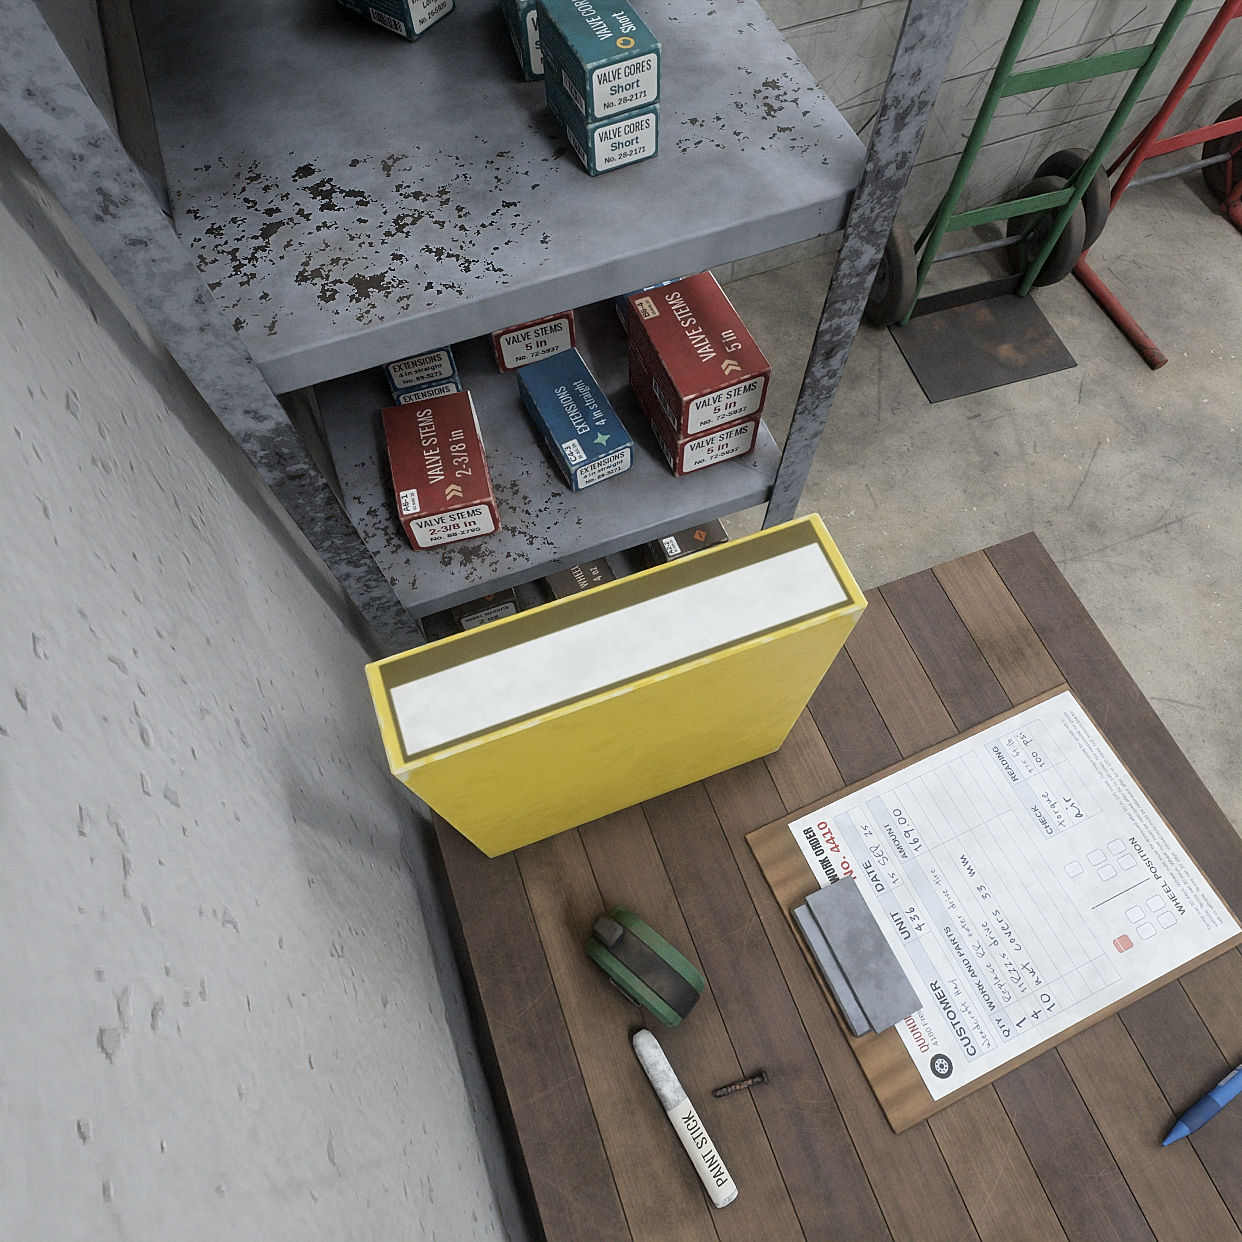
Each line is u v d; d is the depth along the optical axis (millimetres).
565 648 421
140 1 621
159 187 524
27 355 329
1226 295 2073
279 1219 294
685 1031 610
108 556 339
